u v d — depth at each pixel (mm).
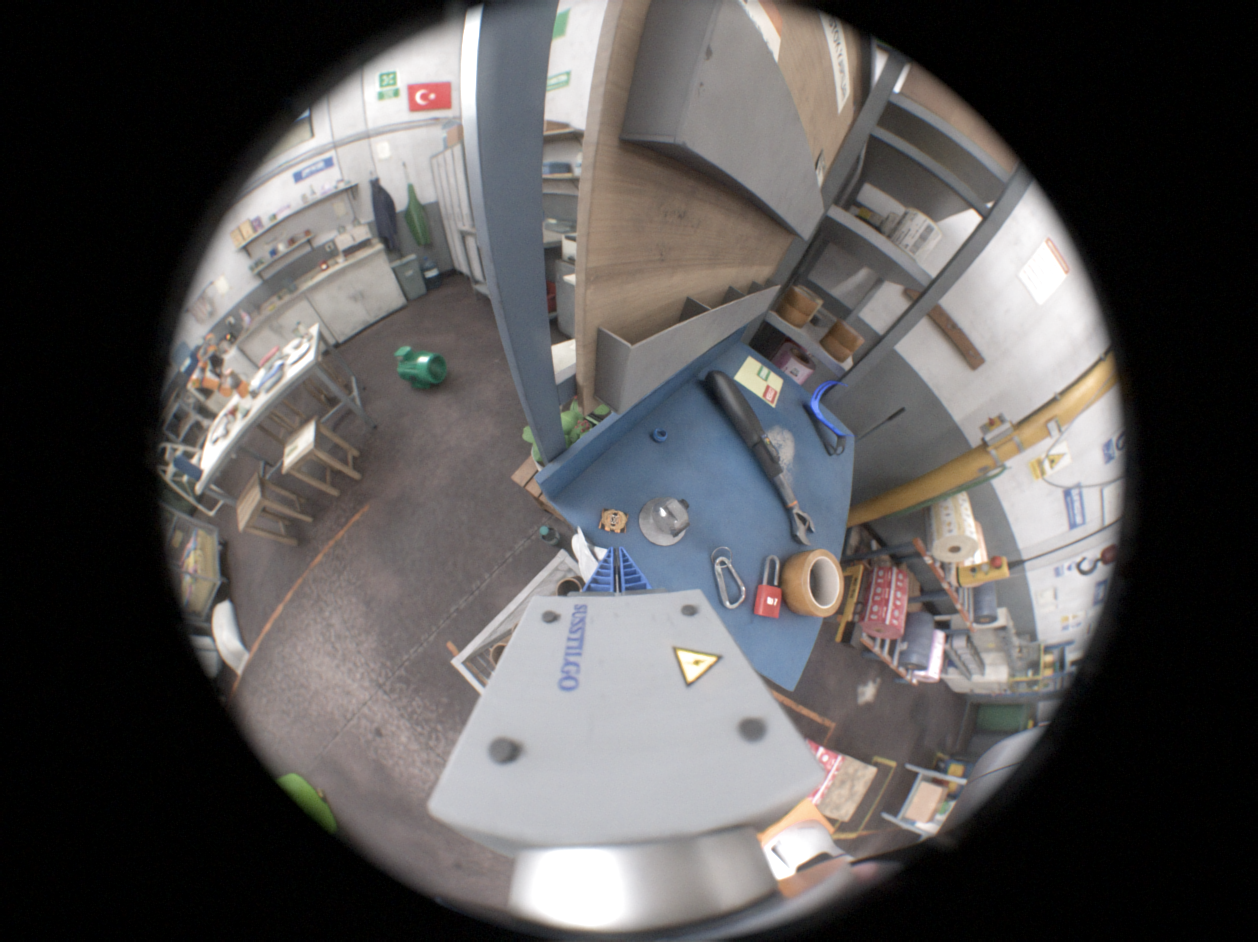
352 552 794
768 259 317
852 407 1164
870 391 1023
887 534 1411
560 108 620
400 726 449
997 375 391
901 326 326
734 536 330
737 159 64
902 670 795
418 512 1040
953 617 848
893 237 236
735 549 320
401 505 1024
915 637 813
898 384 871
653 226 111
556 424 219
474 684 379
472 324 1899
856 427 1214
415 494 1080
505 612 496
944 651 825
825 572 299
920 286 267
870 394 1032
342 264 943
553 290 1918
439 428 1314
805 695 917
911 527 1201
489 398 1511
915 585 1209
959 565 657
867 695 896
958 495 725
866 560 1334
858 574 917
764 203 119
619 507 318
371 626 661
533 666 50
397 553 899
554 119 707
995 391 429
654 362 190
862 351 932
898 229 216
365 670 526
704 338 251
